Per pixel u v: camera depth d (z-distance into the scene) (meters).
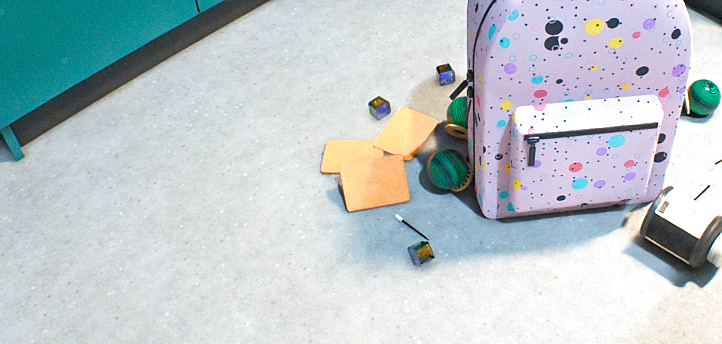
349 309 1.061
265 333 1.024
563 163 1.071
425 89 1.415
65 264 1.089
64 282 1.064
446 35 1.537
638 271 1.120
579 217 1.197
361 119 1.353
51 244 1.116
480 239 1.161
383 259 1.129
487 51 0.976
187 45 1.494
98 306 1.038
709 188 1.244
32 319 1.010
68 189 1.204
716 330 1.042
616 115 1.042
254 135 1.316
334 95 1.398
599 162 1.081
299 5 1.608
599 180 1.106
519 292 1.090
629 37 0.972
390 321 1.048
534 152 1.041
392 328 1.040
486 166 1.108
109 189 1.209
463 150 1.301
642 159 1.093
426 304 1.072
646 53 0.996
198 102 1.376
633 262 1.132
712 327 1.046
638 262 1.132
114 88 1.393
